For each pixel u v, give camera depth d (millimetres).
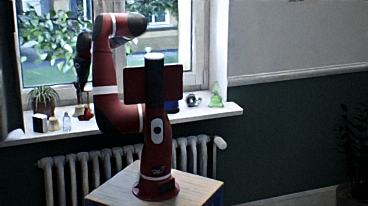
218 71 3130
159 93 2210
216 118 3089
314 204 3516
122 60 3026
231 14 2935
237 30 2975
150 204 2259
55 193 2877
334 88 3319
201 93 3219
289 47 3122
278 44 3091
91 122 2783
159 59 2166
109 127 2261
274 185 3373
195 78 3217
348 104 3392
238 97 3100
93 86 2282
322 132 3384
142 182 2321
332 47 3226
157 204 2259
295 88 3219
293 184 3423
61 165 2711
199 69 3208
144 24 2341
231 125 3137
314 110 3314
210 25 3175
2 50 2466
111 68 2280
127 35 2343
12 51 2504
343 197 3220
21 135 2623
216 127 3106
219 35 3065
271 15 3022
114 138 2905
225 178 3229
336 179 3536
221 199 2449
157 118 2236
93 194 2336
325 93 3306
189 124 3039
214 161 3056
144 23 2340
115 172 2860
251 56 3052
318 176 3475
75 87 2778
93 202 2294
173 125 3006
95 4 2890
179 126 3021
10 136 2612
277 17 3039
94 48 2277
